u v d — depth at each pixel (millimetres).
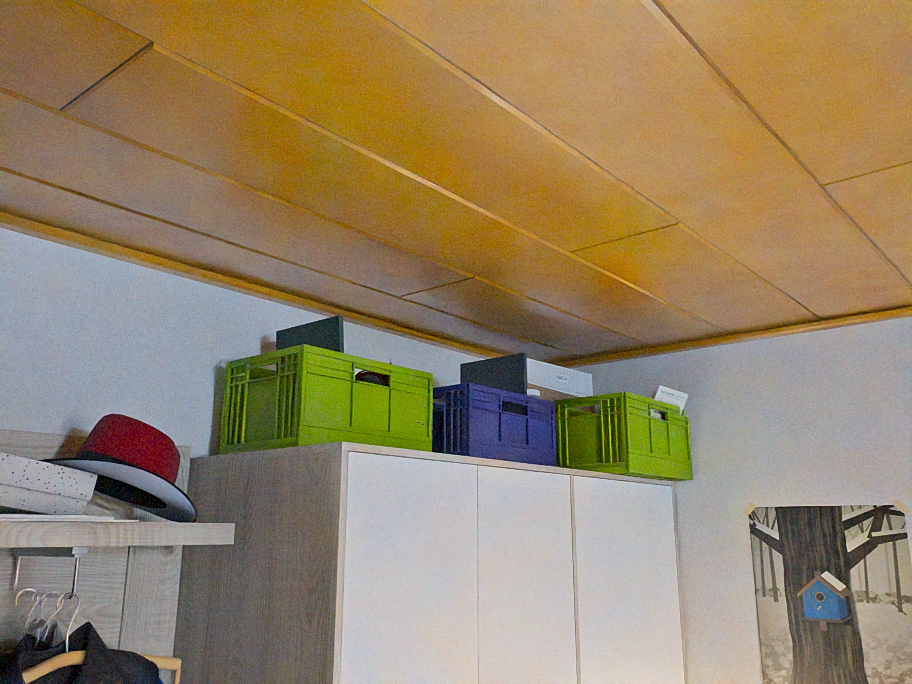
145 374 1818
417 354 2552
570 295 2147
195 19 1003
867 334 2332
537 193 1506
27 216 1625
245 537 1667
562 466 2399
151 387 1824
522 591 1895
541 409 2264
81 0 970
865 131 1278
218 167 1403
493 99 1183
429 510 1687
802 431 2398
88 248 1739
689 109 1210
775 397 2468
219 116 1233
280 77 1127
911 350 2250
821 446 2356
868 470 2264
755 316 2350
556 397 2590
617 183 1465
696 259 1866
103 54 1077
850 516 2272
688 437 2594
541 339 2631
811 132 1280
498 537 1856
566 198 1528
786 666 2306
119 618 1665
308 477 1572
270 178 1445
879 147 1330
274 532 1608
